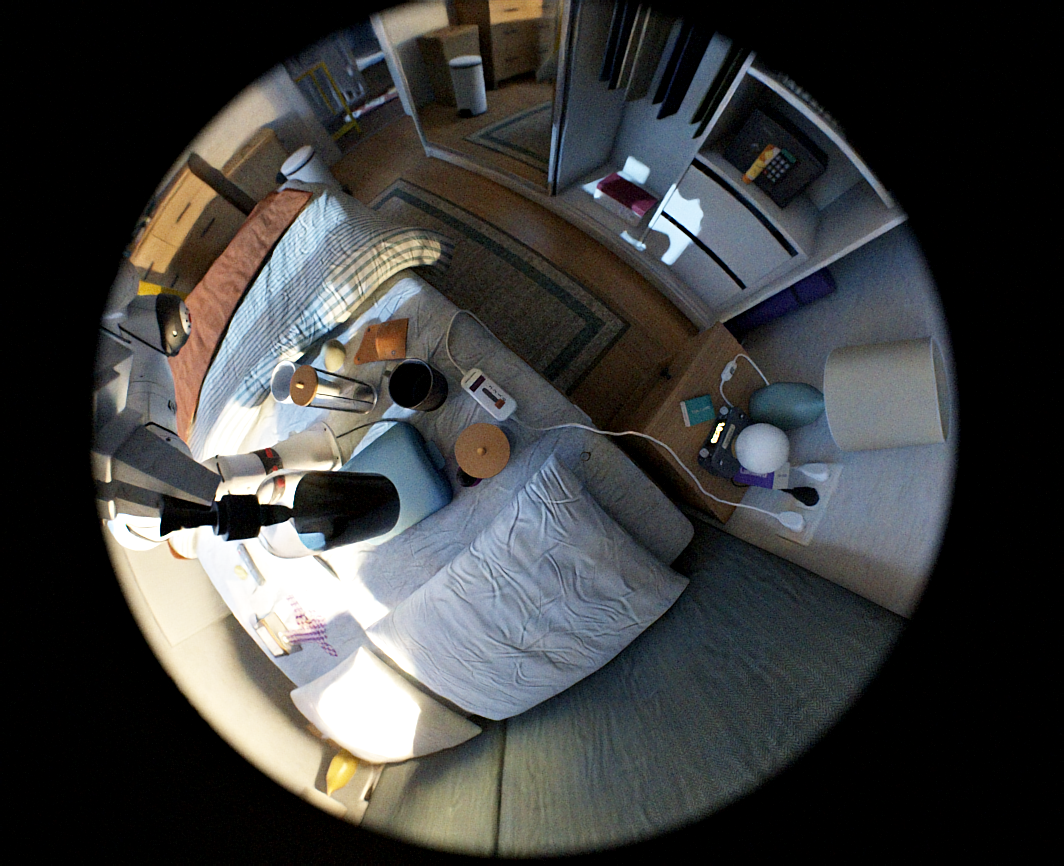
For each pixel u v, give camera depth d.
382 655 0.428
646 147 0.769
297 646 0.423
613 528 0.360
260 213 0.403
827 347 0.435
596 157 0.892
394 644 0.333
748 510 0.447
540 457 0.449
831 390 0.235
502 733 0.353
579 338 1.021
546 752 0.252
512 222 1.055
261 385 0.370
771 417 0.405
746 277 0.661
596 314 1.026
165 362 0.174
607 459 0.449
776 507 0.378
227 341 0.404
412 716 0.331
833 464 0.290
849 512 0.218
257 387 0.366
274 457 0.329
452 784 0.243
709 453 0.439
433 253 0.470
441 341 0.460
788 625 0.178
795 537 0.291
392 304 0.464
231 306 0.393
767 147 0.284
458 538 0.444
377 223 0.413
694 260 0.797
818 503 0.282
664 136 0.660
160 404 0.153
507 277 1.035
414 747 0.302
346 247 0.380
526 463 0.449
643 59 0.284
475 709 0.316
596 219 0.963
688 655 0.268
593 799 0.132
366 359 0.457
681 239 0.760
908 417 0.117
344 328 0.464
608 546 0.344
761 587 0.258
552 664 0.302
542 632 0.305
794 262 0.463
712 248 0.686
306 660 0.425
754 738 0.097
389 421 0.449
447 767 0.297
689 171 0.498
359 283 0.402
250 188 0.642
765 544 0.349
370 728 0.294
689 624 0.317
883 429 0.157
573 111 0.546
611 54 0.300
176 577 0.499
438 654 0.309
